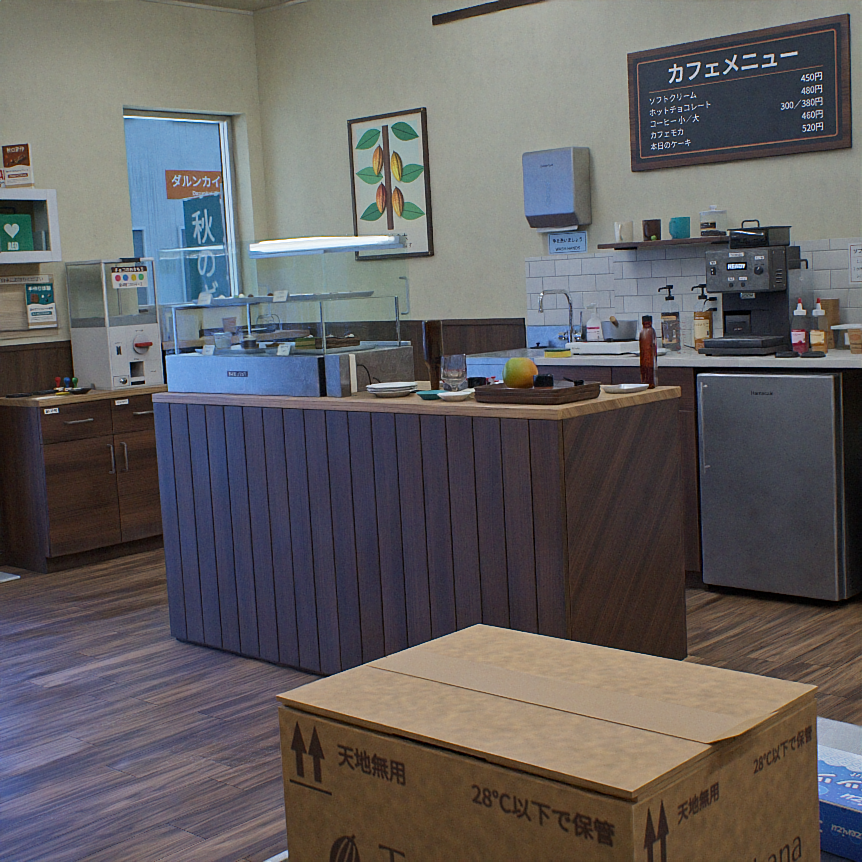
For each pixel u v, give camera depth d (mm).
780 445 4752
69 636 4926
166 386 6415
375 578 4008
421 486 3830
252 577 4414
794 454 4718
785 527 4777
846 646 4277
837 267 5145
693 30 5459
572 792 757
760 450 4808
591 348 5424
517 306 6262
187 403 4542
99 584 5774
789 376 4697
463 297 6485
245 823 3133
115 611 5272
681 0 5480
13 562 6243
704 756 783
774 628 4528
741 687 894
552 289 5858
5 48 6202
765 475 4807
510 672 953
